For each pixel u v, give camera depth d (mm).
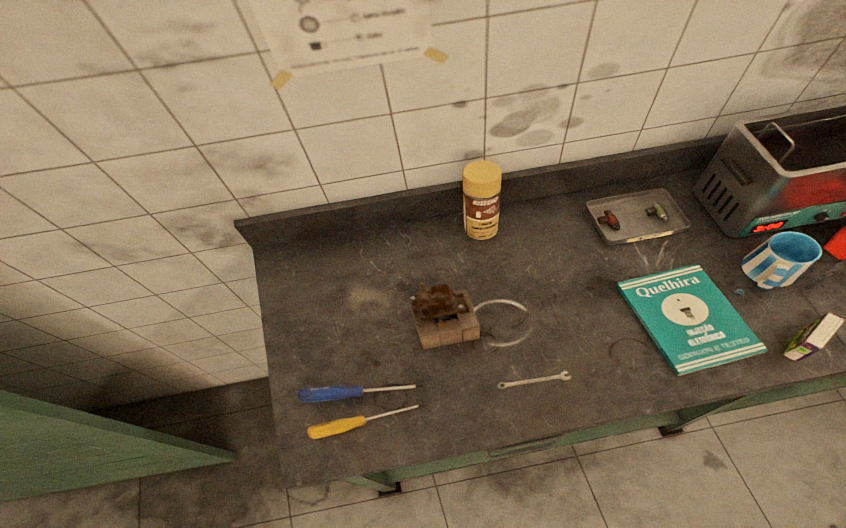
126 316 1252
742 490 1586
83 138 750
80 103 697
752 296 949
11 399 890
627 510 1571
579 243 1030
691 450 1656
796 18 812
